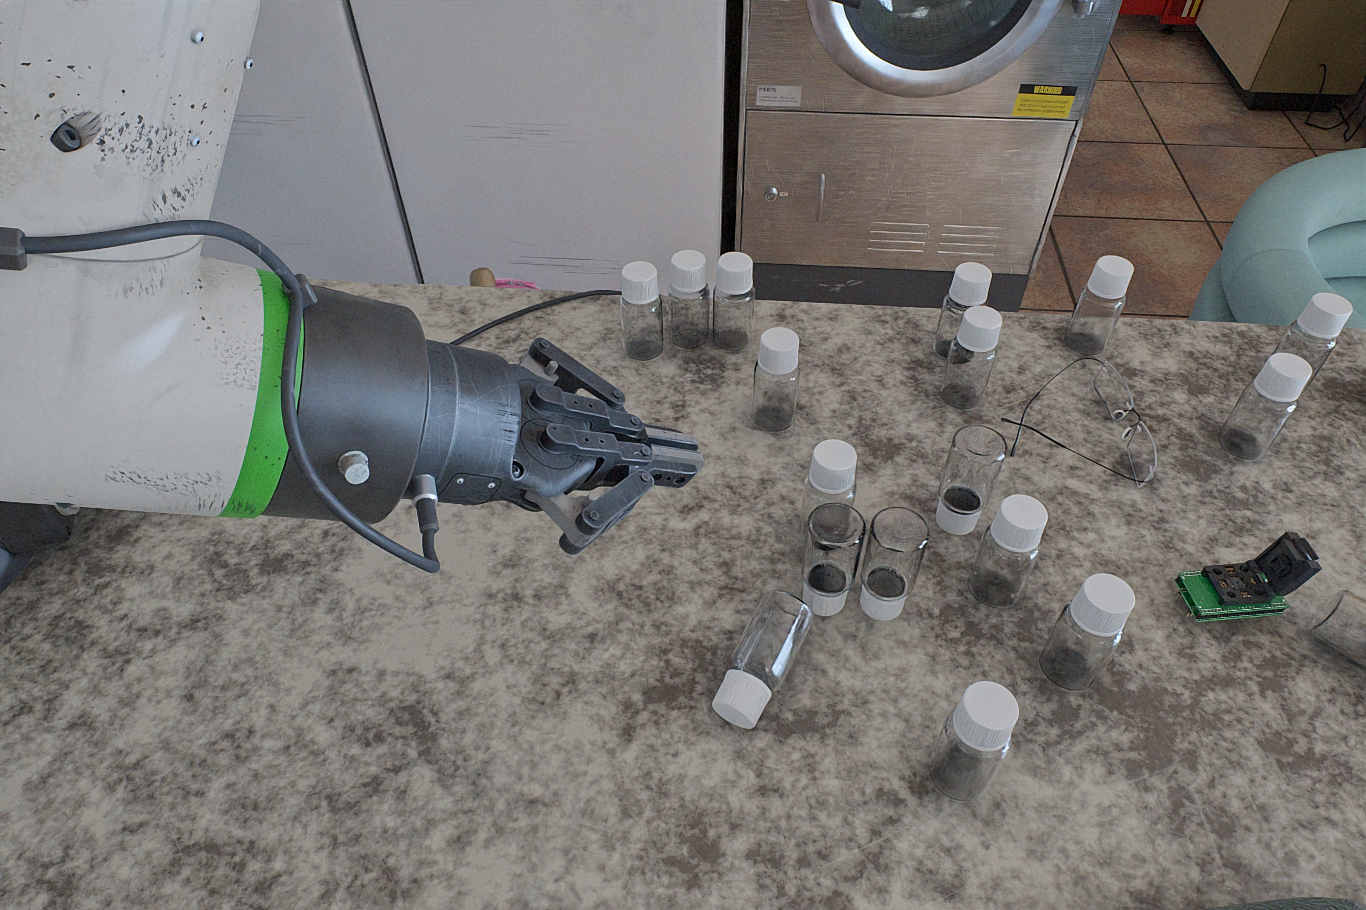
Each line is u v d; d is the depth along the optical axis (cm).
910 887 51.1
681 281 78.1
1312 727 57.4
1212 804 54.2
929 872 51.7
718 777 55.6
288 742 57.4
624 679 60.2
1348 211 133.1
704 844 52.9
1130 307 232.0
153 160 27.6
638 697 59.3
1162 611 63.4
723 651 61.6
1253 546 67.2
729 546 67.7
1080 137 292.4
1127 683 59.7
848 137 181.3
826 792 54.9
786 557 67.0
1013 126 176.6
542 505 43.9
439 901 50.9
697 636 62.4
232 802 54.9
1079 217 260.6
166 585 65.8
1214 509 69.7
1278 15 280.3
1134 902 50.5
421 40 169.0
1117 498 70.5
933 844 52.7
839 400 78.4
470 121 179.9
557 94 174.2
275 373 34.0
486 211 194.6
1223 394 78.4
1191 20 338.2
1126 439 74.9
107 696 59.8
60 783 55.8
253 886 51.5
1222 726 57.5
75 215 27.0
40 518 64.4
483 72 172.4
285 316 35.0
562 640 62.3
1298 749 56.5
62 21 24.1
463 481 41.2
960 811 54.0
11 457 30.4
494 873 51.9
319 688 60.0
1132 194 268.7
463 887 51.4
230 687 60.1
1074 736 57.2
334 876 51.9
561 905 50.7
